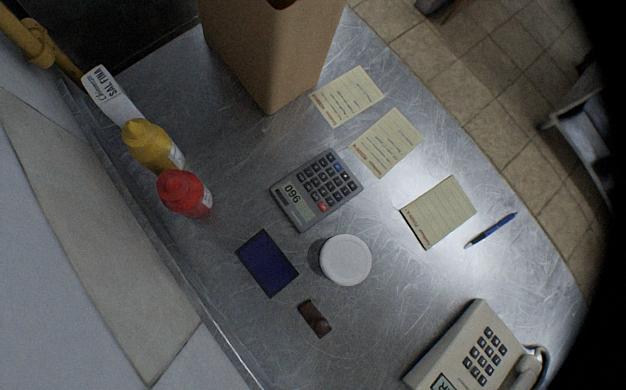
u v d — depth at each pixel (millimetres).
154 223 504
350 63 634
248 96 617
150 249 447
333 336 512
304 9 363
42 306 173
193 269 539
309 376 497
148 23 764
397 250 546
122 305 265
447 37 1693
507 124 1567
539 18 1749
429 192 565
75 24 632
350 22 659
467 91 1612
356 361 502
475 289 527
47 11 565
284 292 530
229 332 477
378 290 530
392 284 532
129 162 586
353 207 564
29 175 257
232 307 524
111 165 502
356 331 514
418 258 542
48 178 289
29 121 327
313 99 615
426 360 479
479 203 564
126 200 488
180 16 813
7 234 184
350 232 554
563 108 1330
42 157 305
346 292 529
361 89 620
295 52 446
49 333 163
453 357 459
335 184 560
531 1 1783
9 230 188
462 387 443
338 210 563
